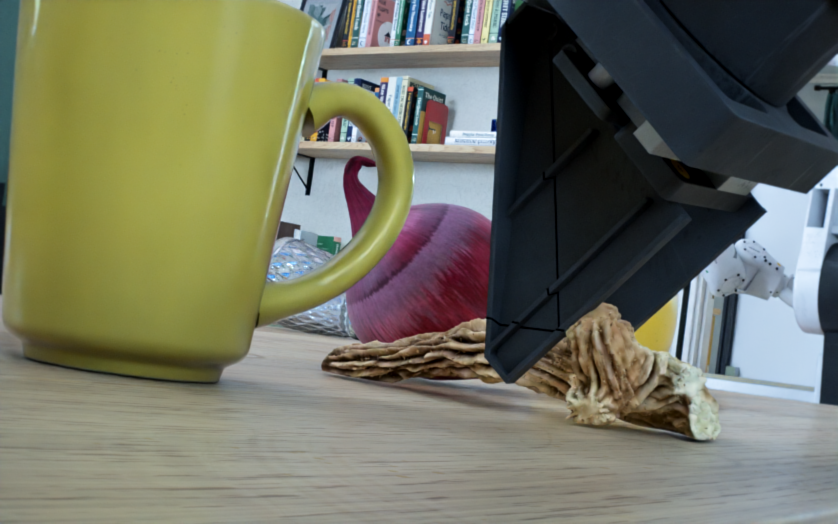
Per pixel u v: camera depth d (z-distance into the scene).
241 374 0.403
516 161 0.373
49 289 0.315
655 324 0.648
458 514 0.163
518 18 0.360
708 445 0.350
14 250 0.324
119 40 0.309
